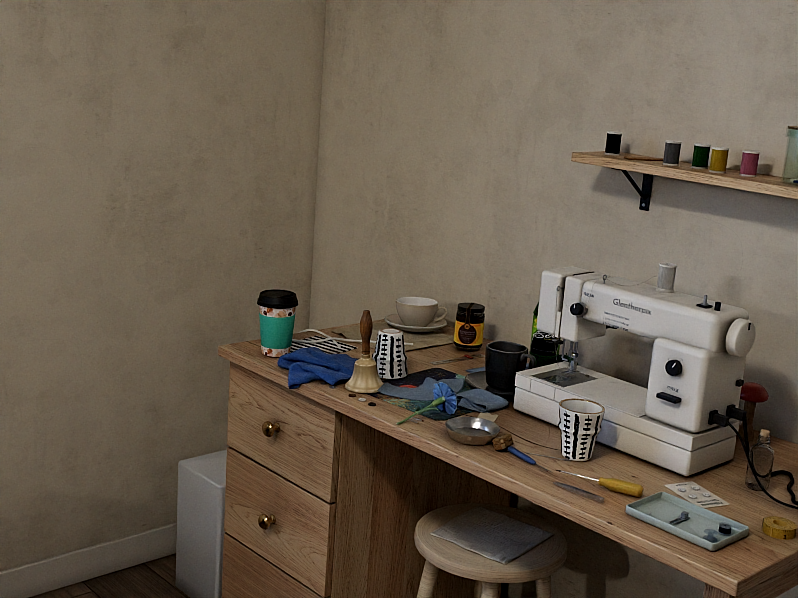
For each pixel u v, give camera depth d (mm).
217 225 2907
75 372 2721
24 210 2538
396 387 2213
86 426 2777
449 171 2702
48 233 2591
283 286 3104
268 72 2907
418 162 2781
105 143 2637
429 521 2319
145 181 2733
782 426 2109
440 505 2453
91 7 2537
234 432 2456
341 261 3056
